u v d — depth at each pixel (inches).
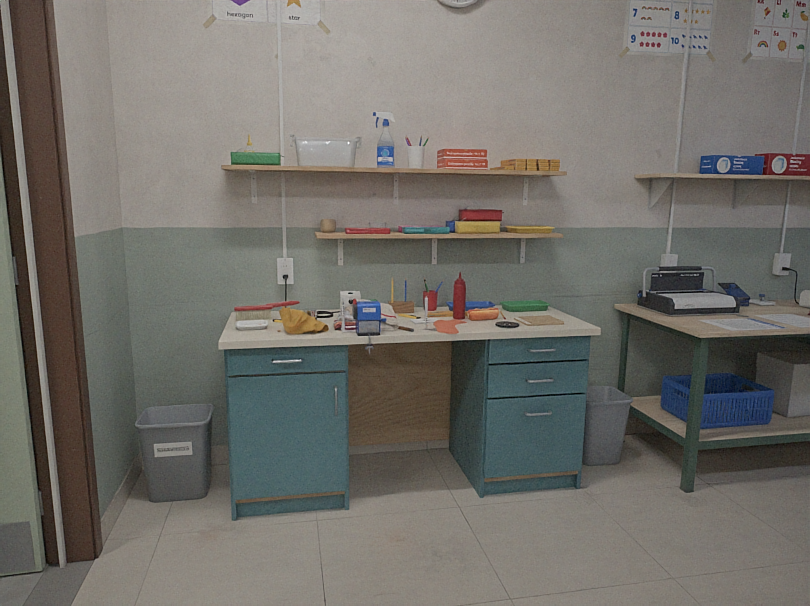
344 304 102.08
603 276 123.54
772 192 127.70
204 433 99.40
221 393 112.51
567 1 111.76
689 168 122.88
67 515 82.61
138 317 107.11
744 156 118.70
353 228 104.66
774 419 115.39
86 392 81.73
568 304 123.15
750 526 95.10
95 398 86.94
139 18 98.55
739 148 124.27
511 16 110.26
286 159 107.12
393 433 119.44
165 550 87.05
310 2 103.12
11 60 70.68
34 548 80.70
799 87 124.34
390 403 118.15
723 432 108.69
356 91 107.33
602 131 117.76
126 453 102.57
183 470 99.85
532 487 105.81
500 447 101.30
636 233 123.22
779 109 124.43
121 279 102.29
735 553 87.81
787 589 79.82
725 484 109.01
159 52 100.03
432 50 108.61
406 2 106.23
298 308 112.42
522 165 107.95
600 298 124.33
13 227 74.80
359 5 104.80
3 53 71.20
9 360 75.77
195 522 94.54
